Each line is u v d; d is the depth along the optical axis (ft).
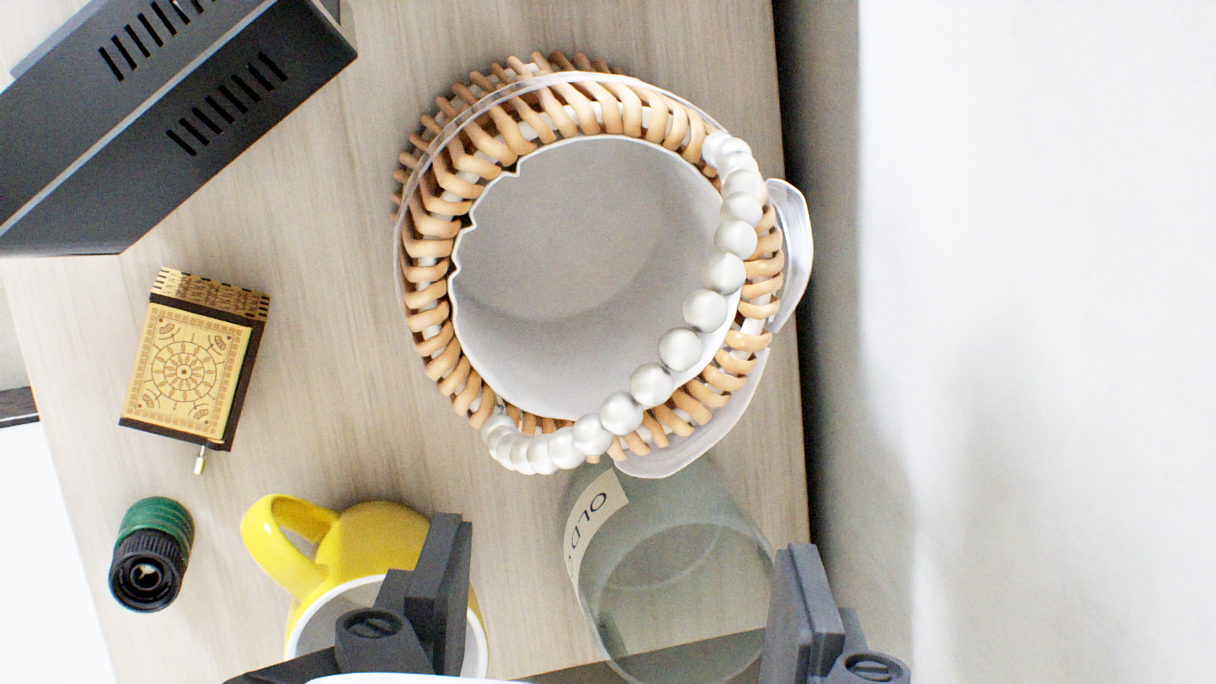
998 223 1.498
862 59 1.823
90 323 2.005
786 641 0.764
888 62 1.734
